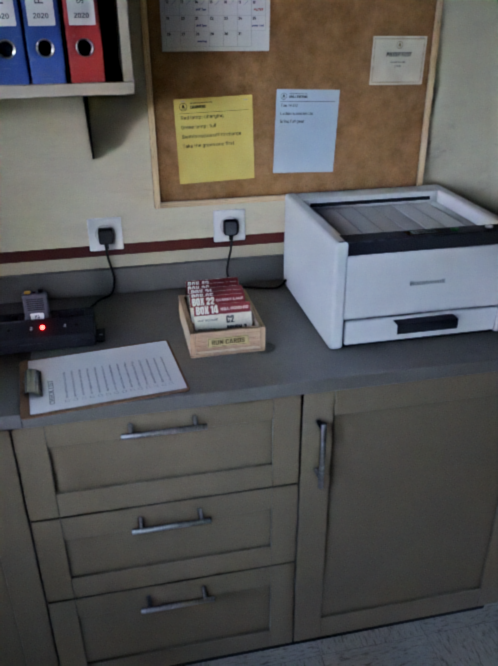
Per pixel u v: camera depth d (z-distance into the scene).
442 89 1.646
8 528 1.325
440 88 1.643
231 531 1.467
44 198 1.564
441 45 1.595
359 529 1.550
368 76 1.581
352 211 1.581
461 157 1.740
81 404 1.212
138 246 1.666
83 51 1.279
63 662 1.534
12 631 1.466
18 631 1.470
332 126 1.617
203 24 1.453
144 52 1.447
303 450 1.394
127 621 1.528
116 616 1.513
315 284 1.444
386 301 1.364
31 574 1.393
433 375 1.350
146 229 1.650
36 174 1.535
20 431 1.229
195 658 1.625
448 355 1.381
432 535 1.613
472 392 1.419
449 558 1.666
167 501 1.388
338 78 1.568
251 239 1.721
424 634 1.800
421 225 1.473
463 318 1.423
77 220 1.604
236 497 1.415
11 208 1.558
